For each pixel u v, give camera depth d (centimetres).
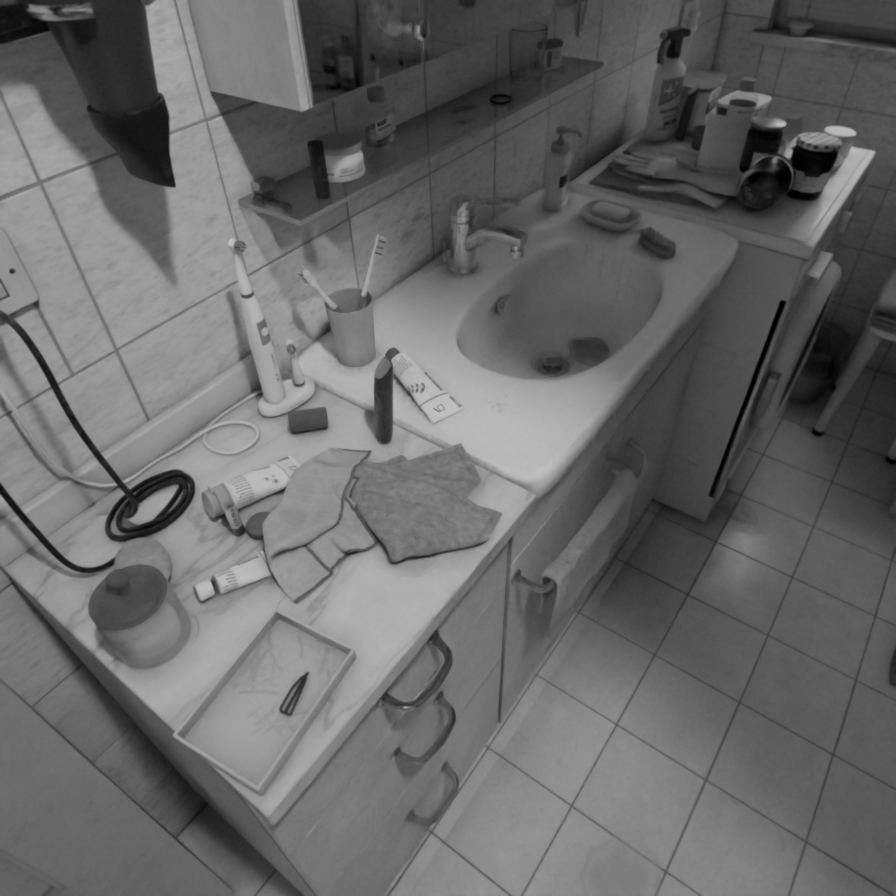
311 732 60.7
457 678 97.1
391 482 80.2
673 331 106.2
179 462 86.6
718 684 150.6
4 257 62.7
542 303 130.9
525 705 148.4
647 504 189.8
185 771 100.8
